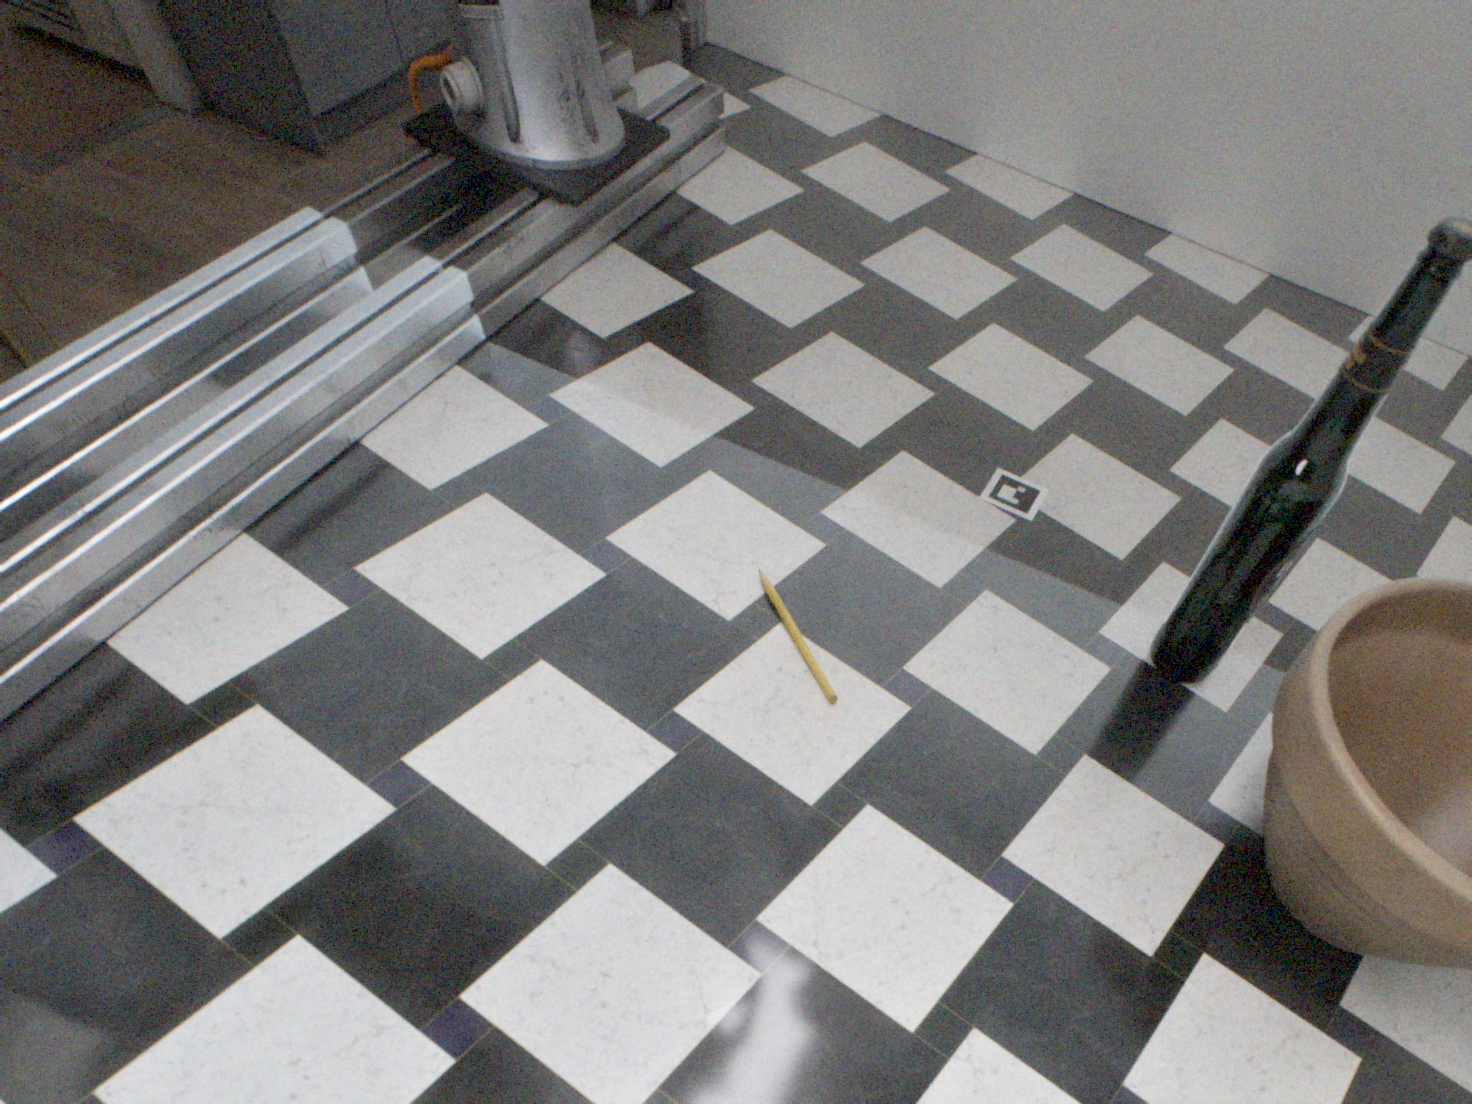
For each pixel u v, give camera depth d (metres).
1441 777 0.475
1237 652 0.554
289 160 1.914
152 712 0.413
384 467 0.505
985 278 0.700
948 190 0.752
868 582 0.528
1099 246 0.752
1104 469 0.615
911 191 0.741
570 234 0.604
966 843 0.456
